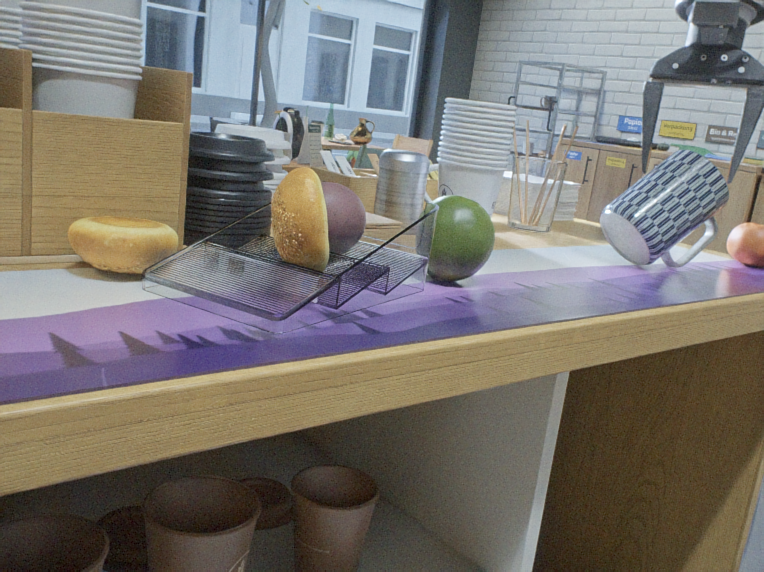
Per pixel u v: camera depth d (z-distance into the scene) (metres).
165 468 0.853
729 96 4.538
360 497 0.707
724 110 4.563
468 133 0.819
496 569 0.728
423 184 0.887
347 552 0.663
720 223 4.060
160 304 0.496
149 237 0.531
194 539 0.548
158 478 0.831
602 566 1.222
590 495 1.230
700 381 1.077
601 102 5.200
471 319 0.554
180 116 0.609
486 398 0.724
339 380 0.444
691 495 1.098
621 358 0.641
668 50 4.811
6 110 0.523
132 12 0.593
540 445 0.678
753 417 1.024
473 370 0.520
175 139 0.604
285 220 0.515
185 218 0.679
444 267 0.636
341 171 1.043
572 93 5.372
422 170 0.877
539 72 5.578
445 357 0.498
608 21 5.125
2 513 0.736
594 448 1.219
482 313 0.574
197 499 0.631
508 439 0.706
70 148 0.556
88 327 0.436
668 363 1.112
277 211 0.522
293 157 3.287
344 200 0.596
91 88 0.580
